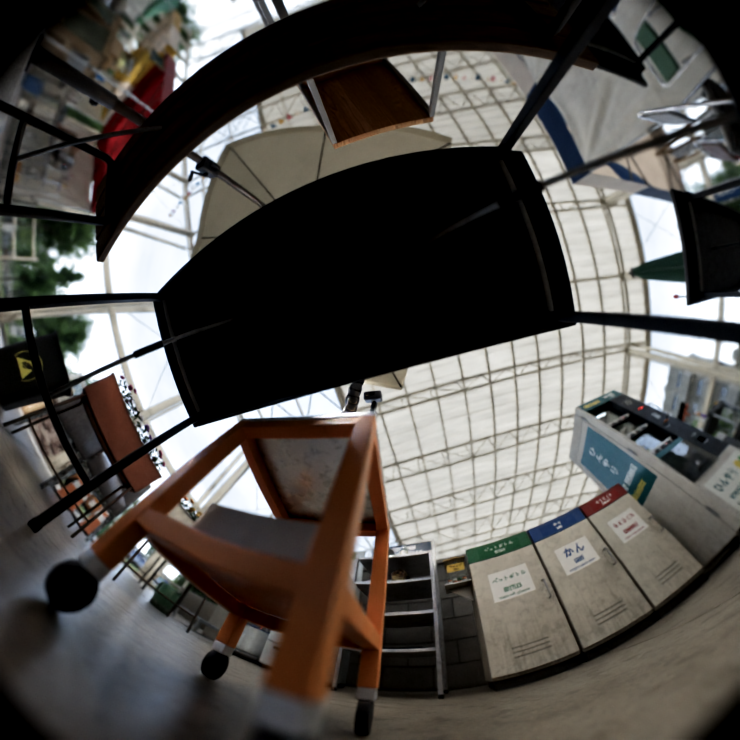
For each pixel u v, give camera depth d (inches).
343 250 19.11
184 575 8.26
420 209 16.97
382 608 12.73
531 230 15.04
